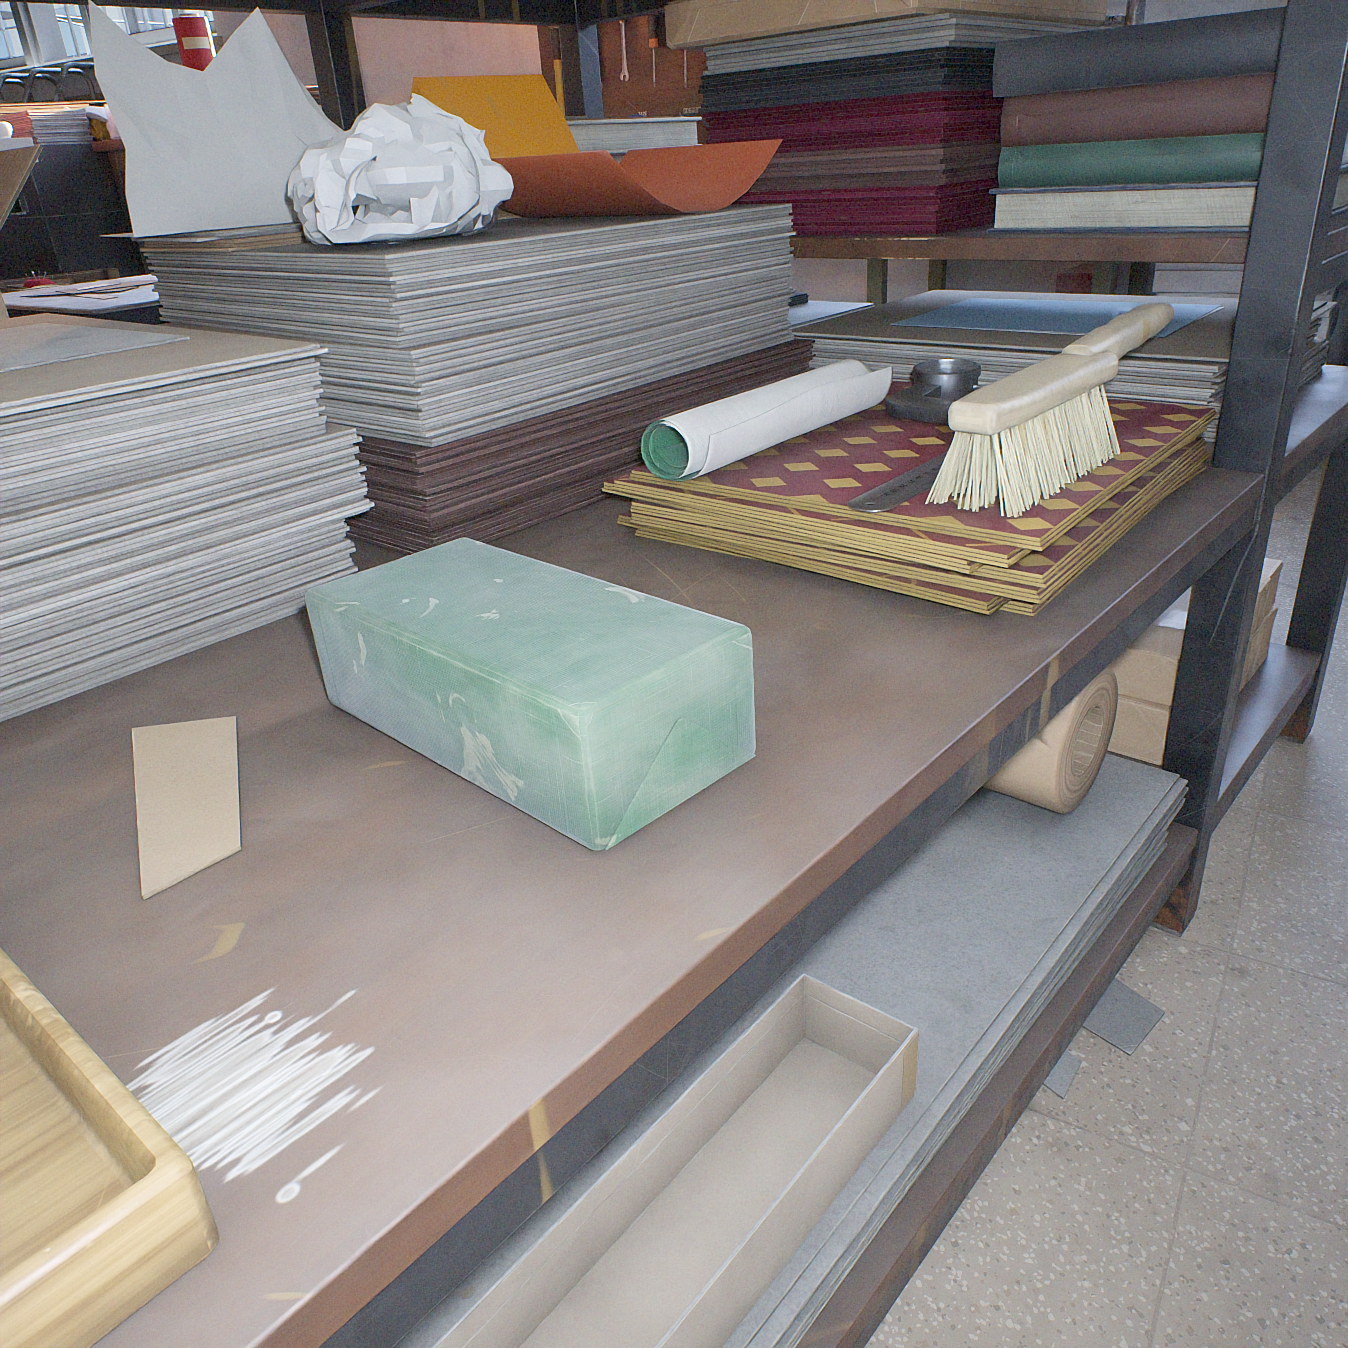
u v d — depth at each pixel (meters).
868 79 0.921
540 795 0.407
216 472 0.564
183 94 0.769
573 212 0.873
